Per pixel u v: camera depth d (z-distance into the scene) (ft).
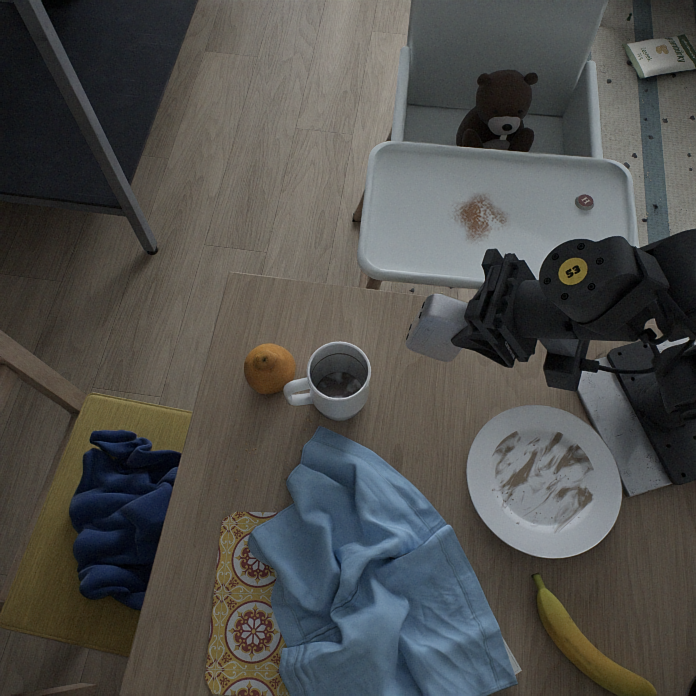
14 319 5.847
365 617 2.330
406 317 3.085
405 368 2.972
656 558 2.615
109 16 6.461
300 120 6.860
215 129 6.807
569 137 4.105
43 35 3.892
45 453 5.317
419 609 2.523
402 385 2.937
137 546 3.387
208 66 7.201
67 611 3.386
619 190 3.450
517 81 3.517
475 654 2.442
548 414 2.814
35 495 5.170
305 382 2.644
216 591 2.554
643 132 6.763
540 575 2.587
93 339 5.761
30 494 5.173
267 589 2.557
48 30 3.905
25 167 5.644
